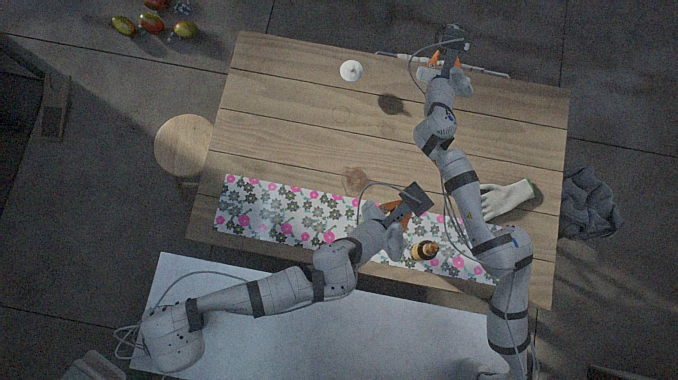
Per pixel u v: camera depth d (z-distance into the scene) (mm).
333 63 1646
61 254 2217
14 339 2131
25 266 2203
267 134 1585
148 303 1487
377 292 2194
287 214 1524
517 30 2504
